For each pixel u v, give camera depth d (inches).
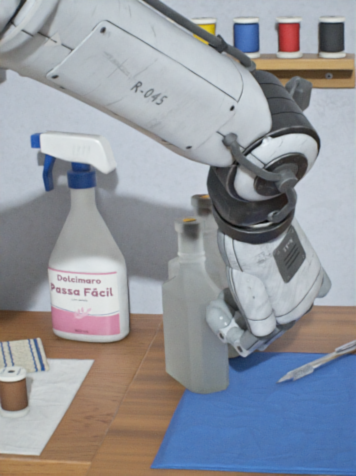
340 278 58.19
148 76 29.53
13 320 59.29
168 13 30.51
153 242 59.14
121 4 28.07
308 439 42.05
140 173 58.24
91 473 40.33
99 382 51.66
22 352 54.55
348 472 39.61
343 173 56.71
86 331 55.89
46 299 60.87
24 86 57.90
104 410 48.91
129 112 30.32
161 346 51.16
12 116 58.42
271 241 38.64
